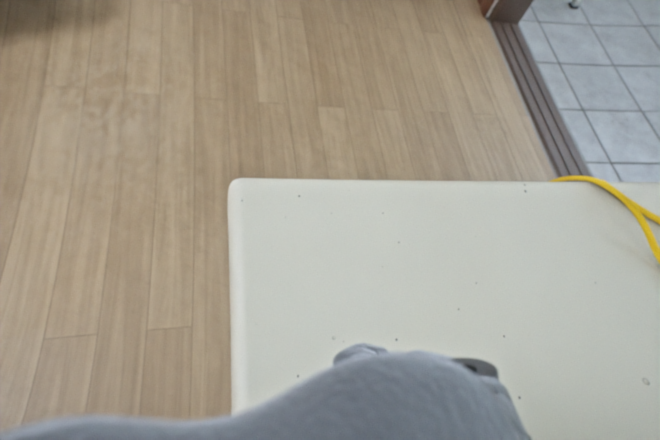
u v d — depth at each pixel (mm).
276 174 1047
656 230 333
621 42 1631
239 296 243
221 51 1204
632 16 1721
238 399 220
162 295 854
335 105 1199
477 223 302
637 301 298
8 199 885
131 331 812
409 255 278
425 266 276
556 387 256
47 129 977
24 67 1042
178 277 877
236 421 58
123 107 1047
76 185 927
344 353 143
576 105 1415
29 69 1042
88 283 837
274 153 1076
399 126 1212
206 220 950
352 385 63
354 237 276
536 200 324
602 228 323
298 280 253
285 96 1175
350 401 60
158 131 1035
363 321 250
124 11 1195
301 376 228
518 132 1300
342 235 275
